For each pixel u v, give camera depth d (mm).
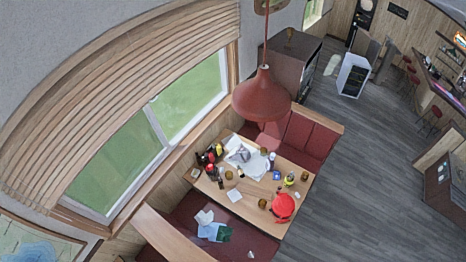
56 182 603
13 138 345
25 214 462
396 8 3135
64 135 582
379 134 2957
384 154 2698
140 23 662
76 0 383
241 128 2512
